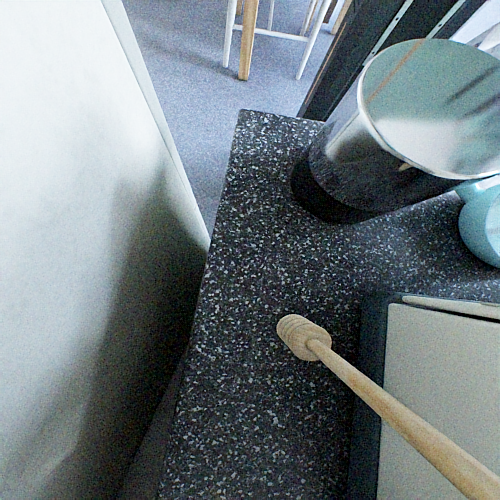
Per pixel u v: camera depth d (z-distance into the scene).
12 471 0.073
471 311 0.068
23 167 0.057
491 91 0.072
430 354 0.077
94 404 0.124
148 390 0.253
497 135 0.069
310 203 0.120
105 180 0.093
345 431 0.113
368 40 0.418
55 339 0.081
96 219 0.092
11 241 0.057
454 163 0.066
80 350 0.099
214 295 0.117
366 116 0.065
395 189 0.079
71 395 0.099
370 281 0.128
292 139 0.137
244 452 0.107
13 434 0.071
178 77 1.147
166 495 0.101
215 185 1.073
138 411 0.227
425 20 0.383
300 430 0.111
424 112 0.068
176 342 0.406
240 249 0.123
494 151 0.068
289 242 0.126
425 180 0.070
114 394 0.151
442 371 0.072
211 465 0.104
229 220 0.125
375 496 0.089
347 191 0.093
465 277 0.134
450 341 0.071
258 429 0.109
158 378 0.300
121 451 0.195
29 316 0.068
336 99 0.561
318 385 0.115
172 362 0.406
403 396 0.084
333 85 0.520
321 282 0.124
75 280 0.086
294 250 0.126
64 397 0.094
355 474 0.099
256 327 0.117
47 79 0.058
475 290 0.134
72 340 0.092
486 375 0.061
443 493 0.065
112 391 0.146
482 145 0.068
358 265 0.128
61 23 0.059
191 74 1.158
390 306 0.099
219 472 0.104
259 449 0.108
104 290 0.110
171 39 1.180
